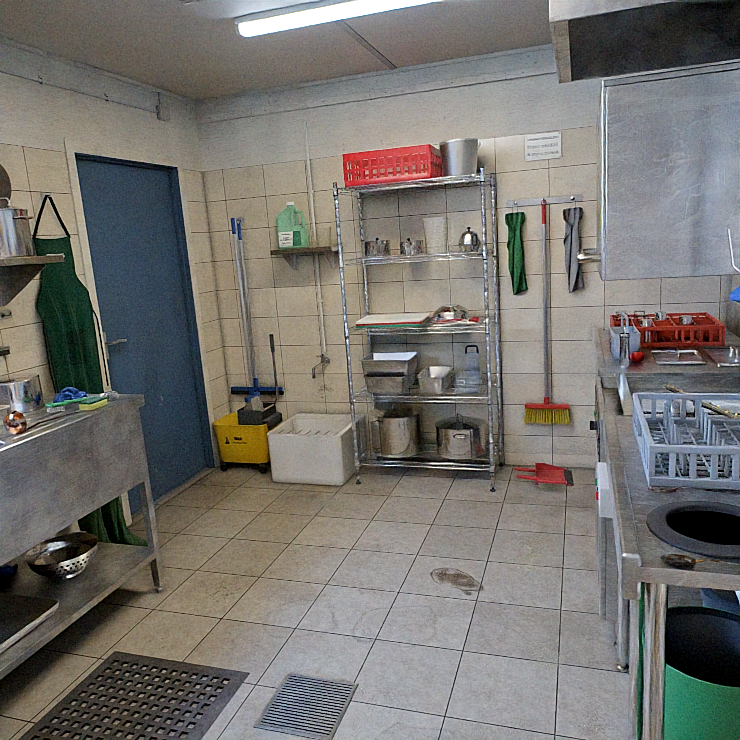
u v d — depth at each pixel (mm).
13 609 2378
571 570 2780
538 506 3443
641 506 1391
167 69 3456
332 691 2134
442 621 2480
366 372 3876
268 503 3744
